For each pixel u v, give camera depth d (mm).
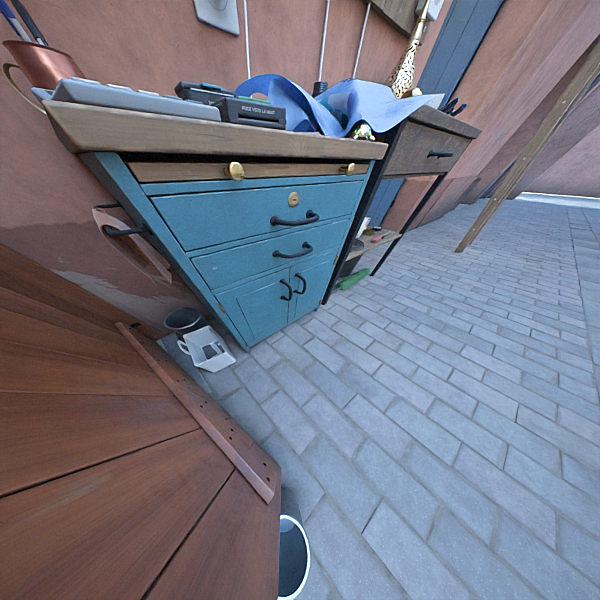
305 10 342
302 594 318
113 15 240
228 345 744
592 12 1013
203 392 545
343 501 406
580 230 2152
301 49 379
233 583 136
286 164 237
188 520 155
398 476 439
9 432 122
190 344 615
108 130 126
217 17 285
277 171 236
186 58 300
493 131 1406
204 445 281
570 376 657
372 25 425
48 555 89
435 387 616
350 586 325
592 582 333
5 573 77
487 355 721
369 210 1768
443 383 627
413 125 349
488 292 1079
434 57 987
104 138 128
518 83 1084
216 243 259
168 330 760
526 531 378
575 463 464
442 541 365
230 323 455
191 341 654
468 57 916
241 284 370
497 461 465
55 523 100
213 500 196
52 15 219
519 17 794
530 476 443
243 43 325
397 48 498
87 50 246
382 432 511
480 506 403
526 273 1276
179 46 287
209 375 638
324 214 366
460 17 869
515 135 2627
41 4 211
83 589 87
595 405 577
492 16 816
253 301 441
